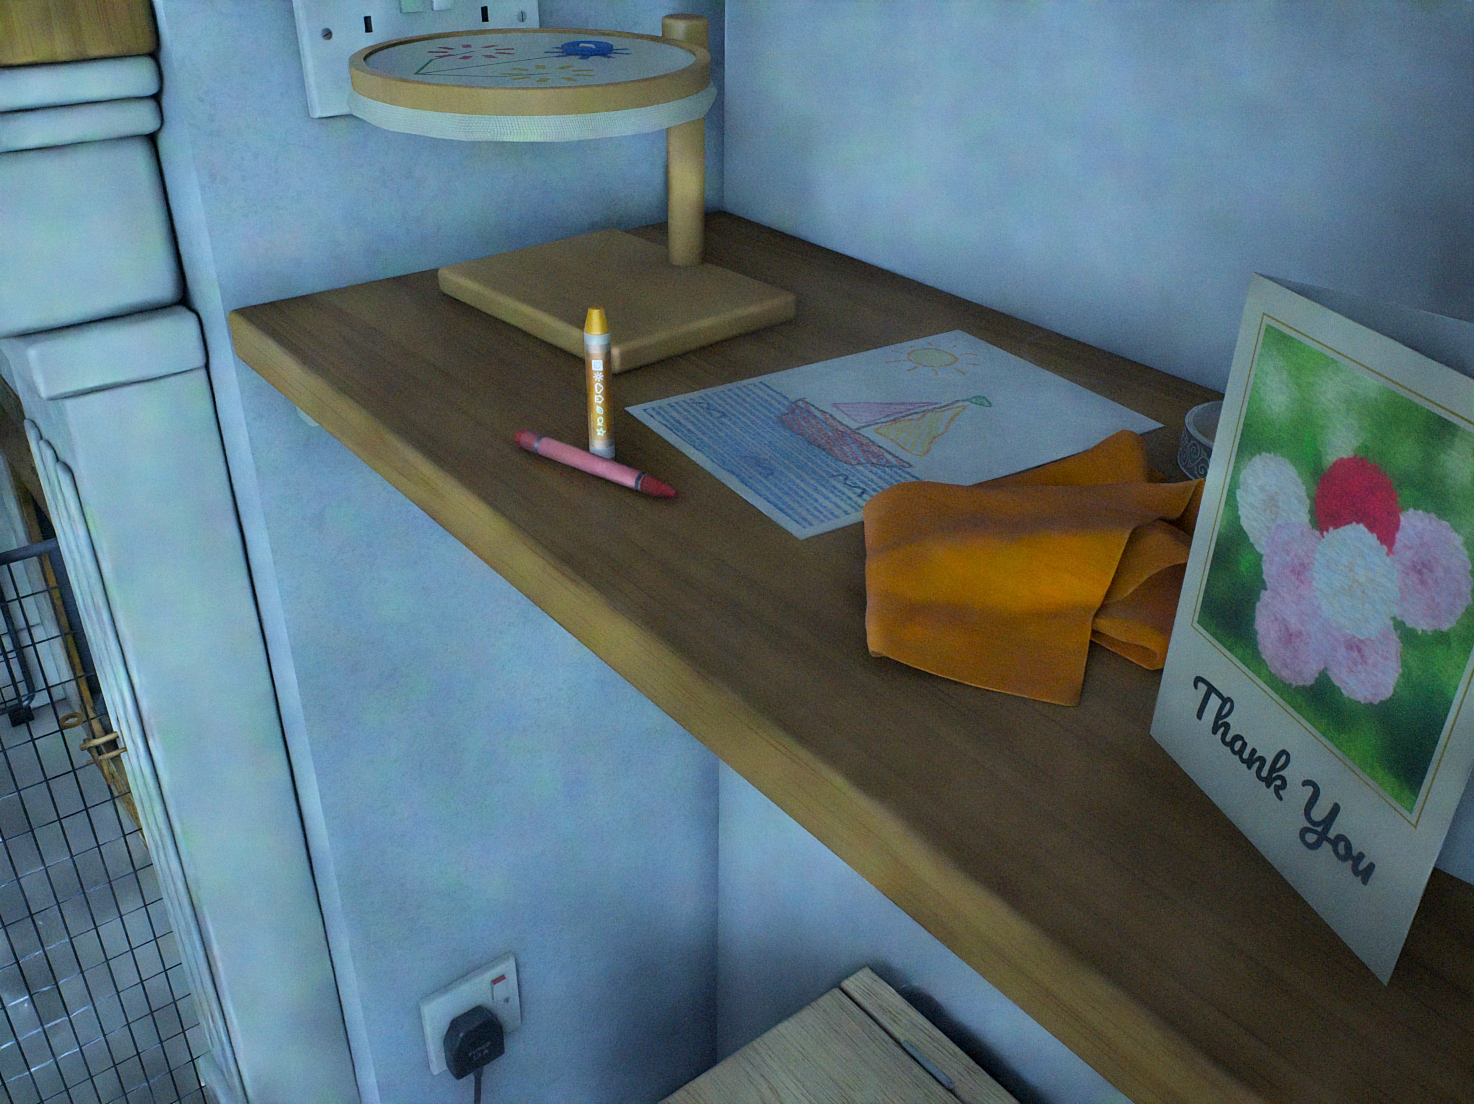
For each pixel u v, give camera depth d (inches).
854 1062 37.48
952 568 18.29
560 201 33.07
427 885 40.05
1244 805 14.42
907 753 15.66
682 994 51.33
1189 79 24.16
